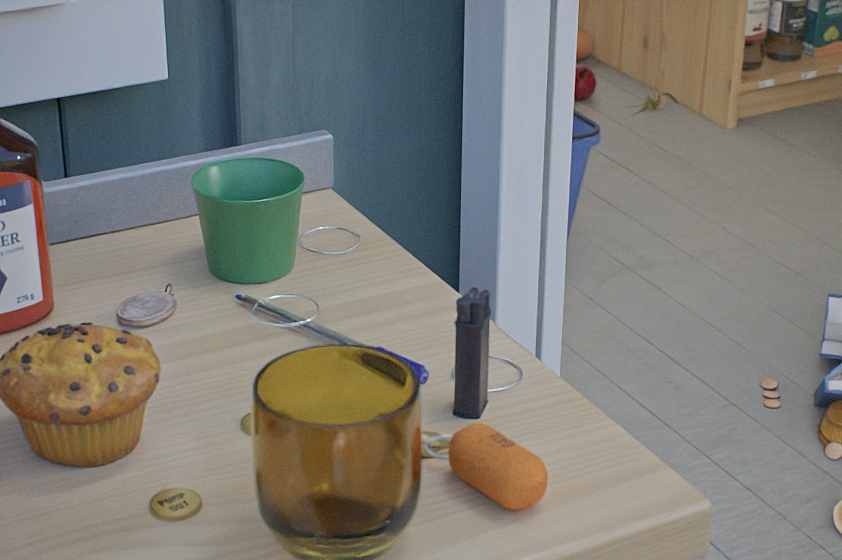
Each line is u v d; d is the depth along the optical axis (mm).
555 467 891
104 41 1186
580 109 3894
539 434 919
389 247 1122
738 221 3365
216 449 904
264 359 989
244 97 1272
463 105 1365
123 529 839
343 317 1035
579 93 3900
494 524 845
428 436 912
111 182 1121
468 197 1390
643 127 3800
